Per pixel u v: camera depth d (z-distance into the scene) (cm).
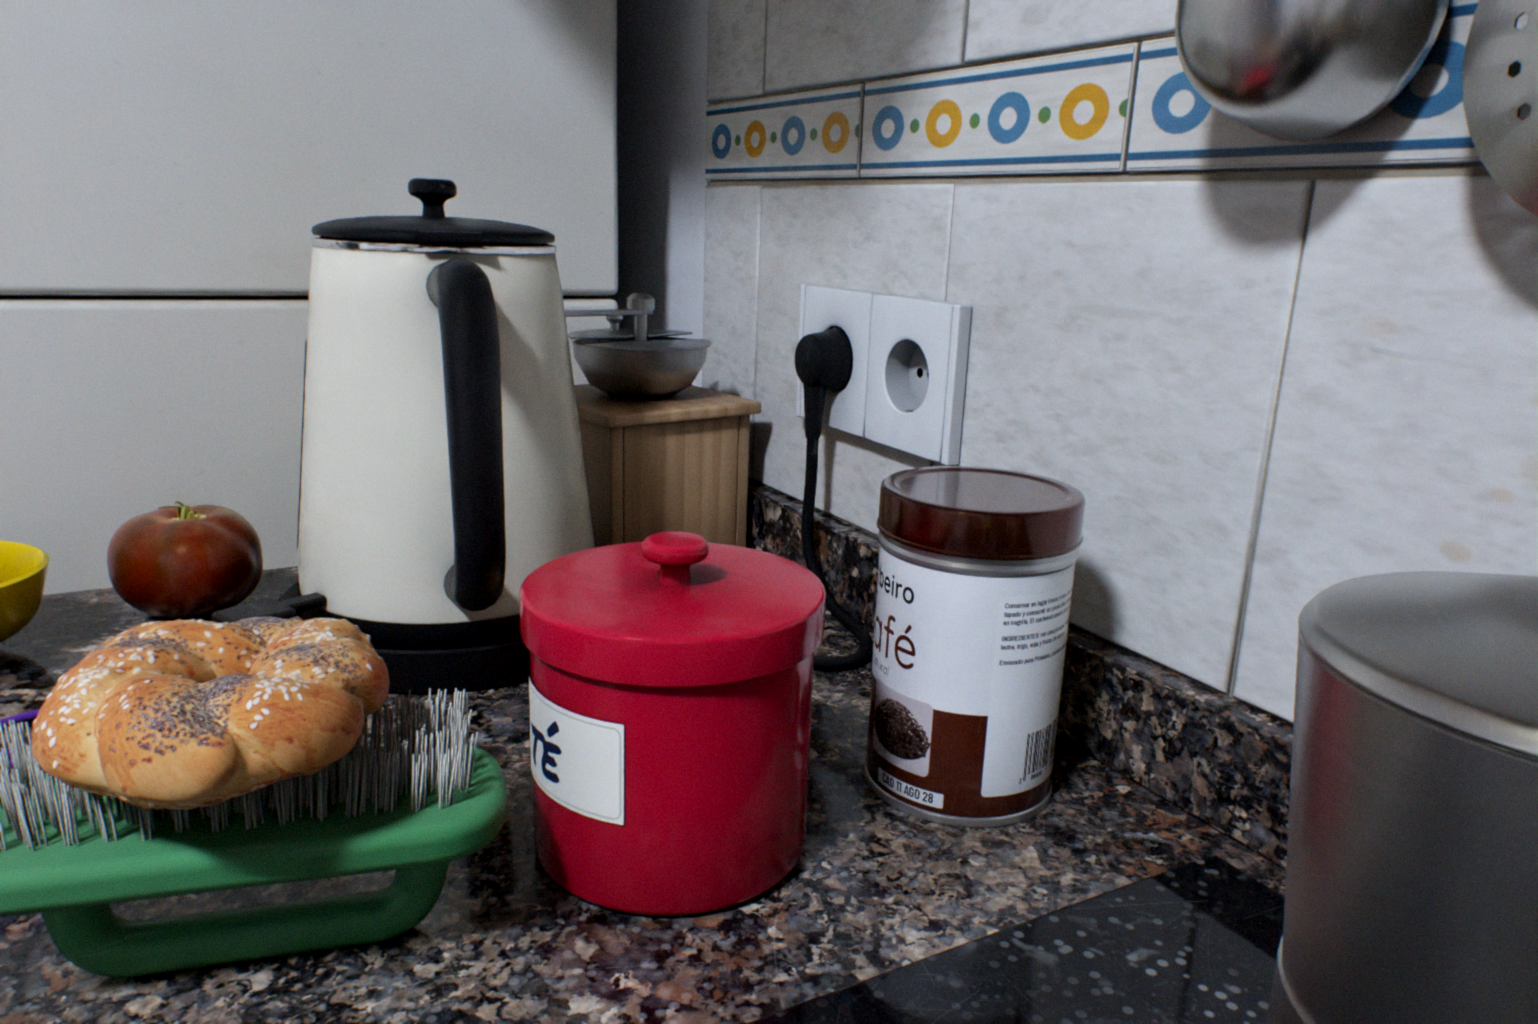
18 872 30.0
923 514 41.6
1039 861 41.9
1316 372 40.0
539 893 38.8
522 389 54.6
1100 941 36.4
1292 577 41.7
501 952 35.8
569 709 36.5
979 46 53.4
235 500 71.4
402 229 51.4
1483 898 16.8
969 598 41.6
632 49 89.2
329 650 32.4
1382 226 37.5
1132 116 46.2
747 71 72.7
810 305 67.1
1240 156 41.7
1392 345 37.5
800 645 37.0
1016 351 53.3
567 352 58.4
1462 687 16.9
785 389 72.7
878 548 63.3
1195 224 43.8
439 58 70.8
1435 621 18.7
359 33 68.3
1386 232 37.4
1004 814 44.1
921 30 57.0
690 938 36.7
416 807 33.6
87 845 31.1
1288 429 41.2
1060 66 49.0
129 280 65.6
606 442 67.4
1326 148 38.8
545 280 55.7
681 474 70.7
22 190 62.2
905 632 43.4
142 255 65.6
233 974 34.4
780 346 72.6
